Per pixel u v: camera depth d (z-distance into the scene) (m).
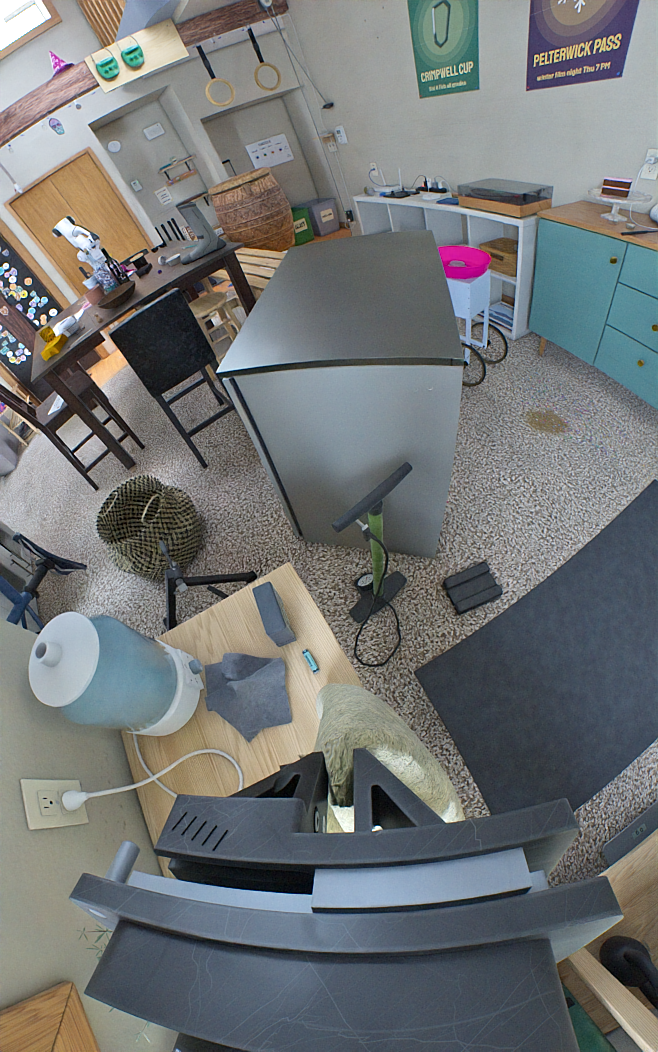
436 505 1.008
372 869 0.050
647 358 0.712
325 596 1.429
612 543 0.910
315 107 1.365
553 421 1.208
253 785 0.093
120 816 0.527
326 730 0.128
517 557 1.114
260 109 1.968
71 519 2.456
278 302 0.934
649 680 0.677
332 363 0.719
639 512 0.868
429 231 0.837
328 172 2.478
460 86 0.626
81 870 0.390
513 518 1.174
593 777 0.681
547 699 0.875
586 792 0.674
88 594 2.043
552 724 0.834
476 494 1.290
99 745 0.595
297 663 0.579
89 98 1.424
